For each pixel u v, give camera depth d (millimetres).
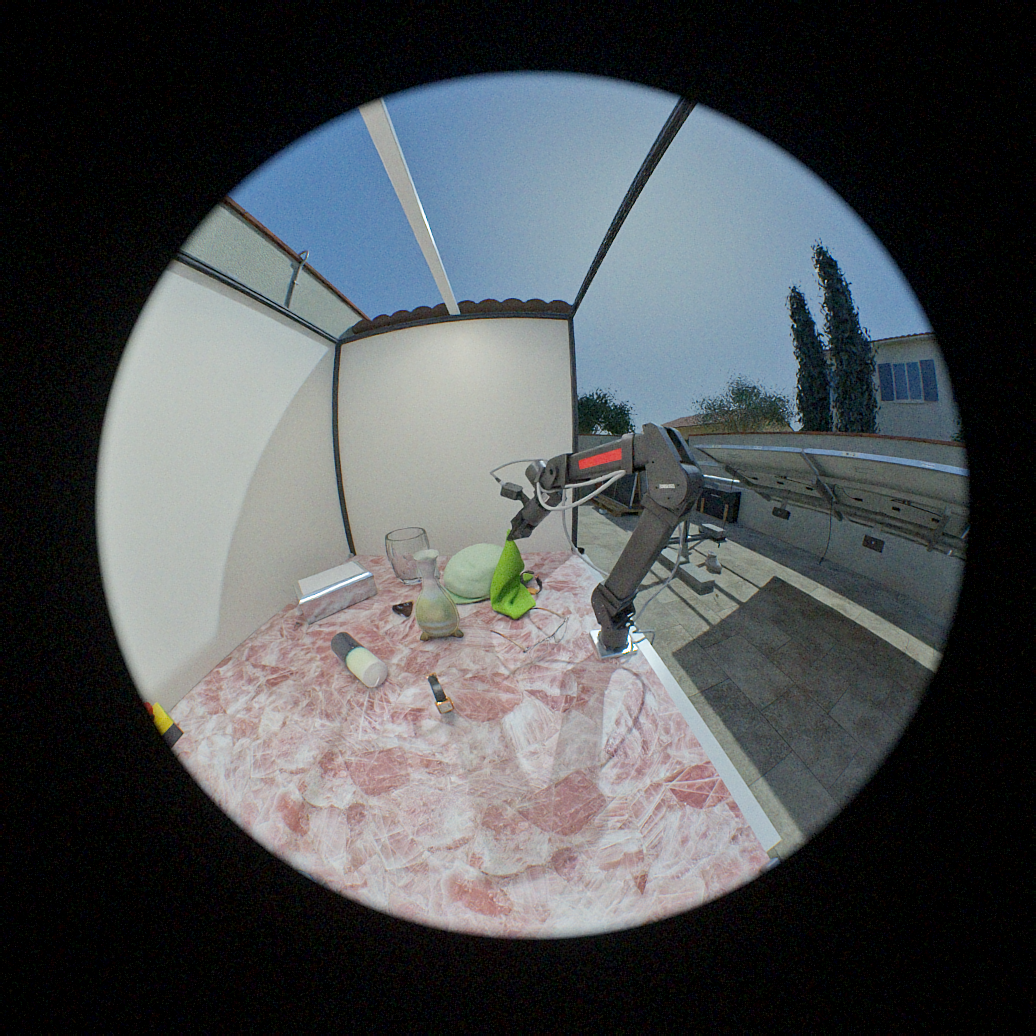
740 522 3641
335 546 765
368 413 766
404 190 164
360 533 867
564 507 388
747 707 683
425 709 284
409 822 101
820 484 933
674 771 161
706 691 884
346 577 550
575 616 549
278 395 441
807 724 395
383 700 283
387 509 858
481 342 754
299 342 467
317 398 628
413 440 812
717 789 112
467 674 373
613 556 2823
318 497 680
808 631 959
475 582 602
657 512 306
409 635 463
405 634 464
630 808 127
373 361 720
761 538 2868
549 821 125
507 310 1640
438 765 192
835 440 1597
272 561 442
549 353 786
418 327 710
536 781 181
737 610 1483
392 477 833
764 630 1170
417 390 771
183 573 154
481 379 787
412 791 145
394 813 107
